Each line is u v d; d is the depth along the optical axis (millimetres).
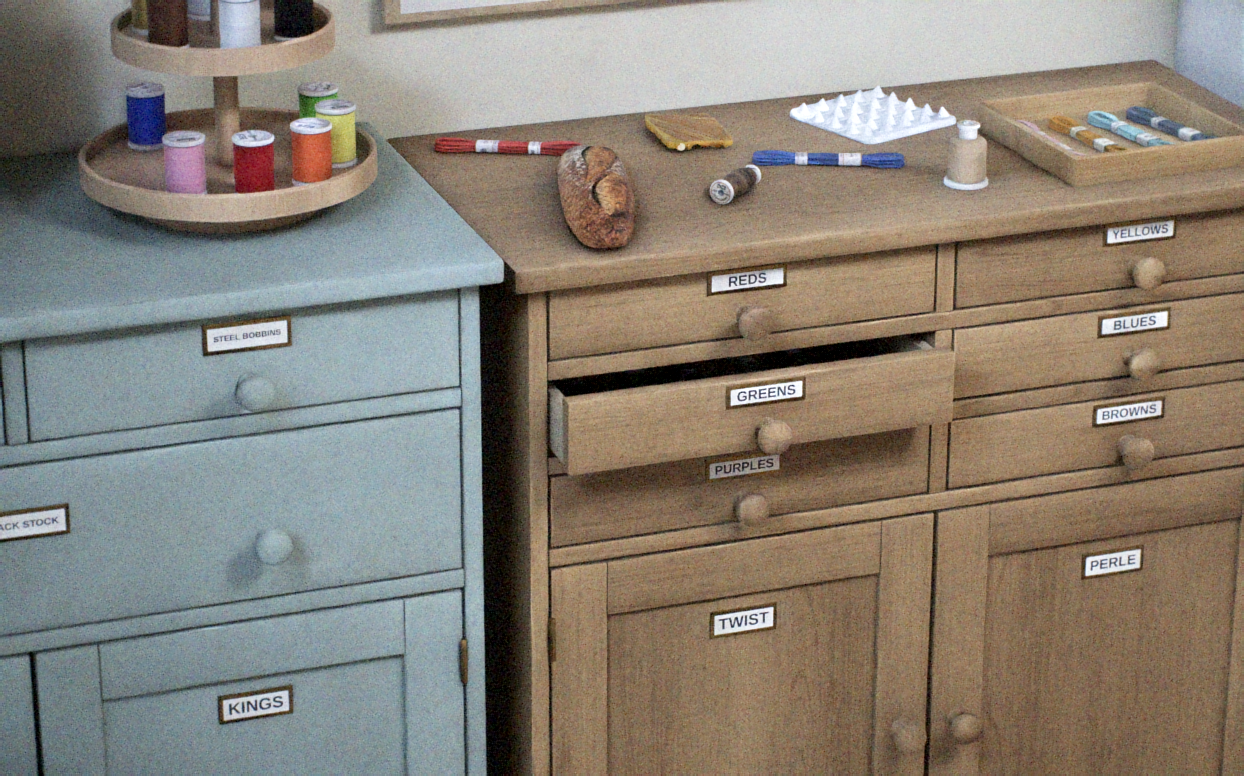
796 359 3201
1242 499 3313
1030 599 3271
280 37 2950
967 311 3124
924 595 3218
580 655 3106
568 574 3072
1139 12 3546
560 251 2974
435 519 2981
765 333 3020
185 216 2898
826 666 3214
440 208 3023
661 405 2986
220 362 2856
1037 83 3475
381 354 2906
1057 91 3448
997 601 3258
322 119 2960
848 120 3334
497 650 3195
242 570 2932
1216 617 3359
